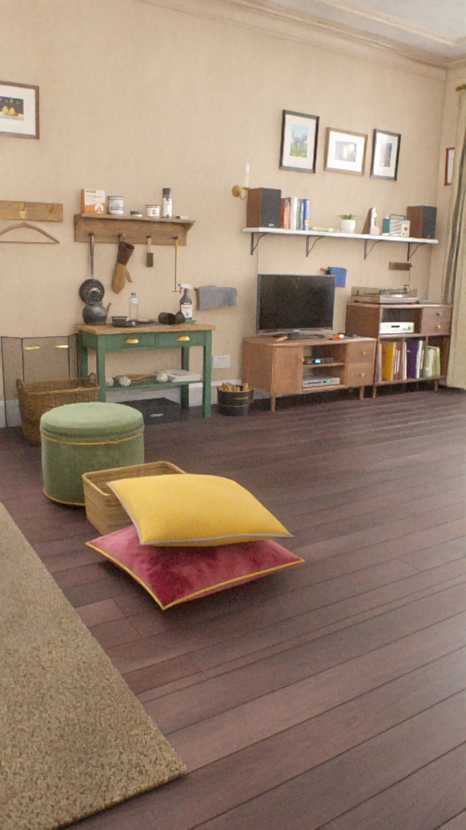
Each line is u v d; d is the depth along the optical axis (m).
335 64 4.751
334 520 2.693
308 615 1.959
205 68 4.200
